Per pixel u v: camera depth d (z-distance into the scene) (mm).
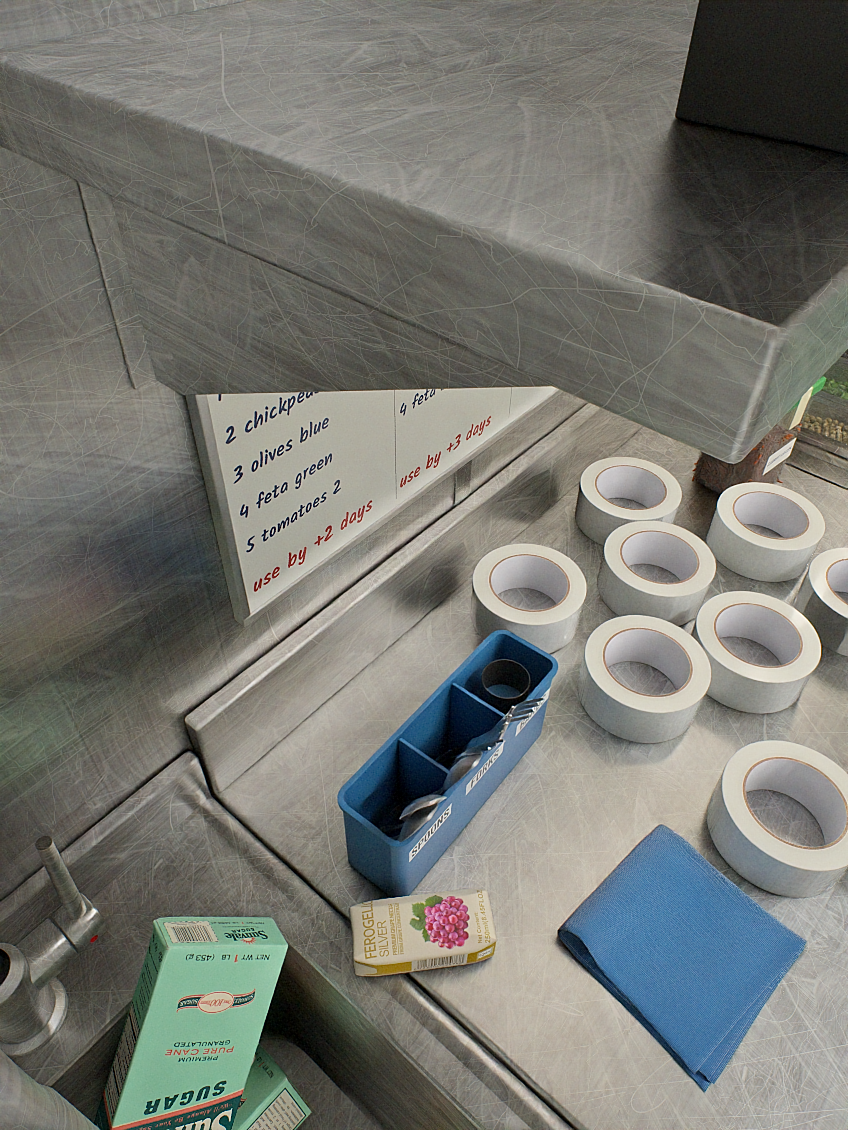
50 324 402
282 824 679
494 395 757
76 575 489
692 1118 534
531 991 589
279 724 720
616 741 741
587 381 204
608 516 897
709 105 257
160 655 582
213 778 679
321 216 235
